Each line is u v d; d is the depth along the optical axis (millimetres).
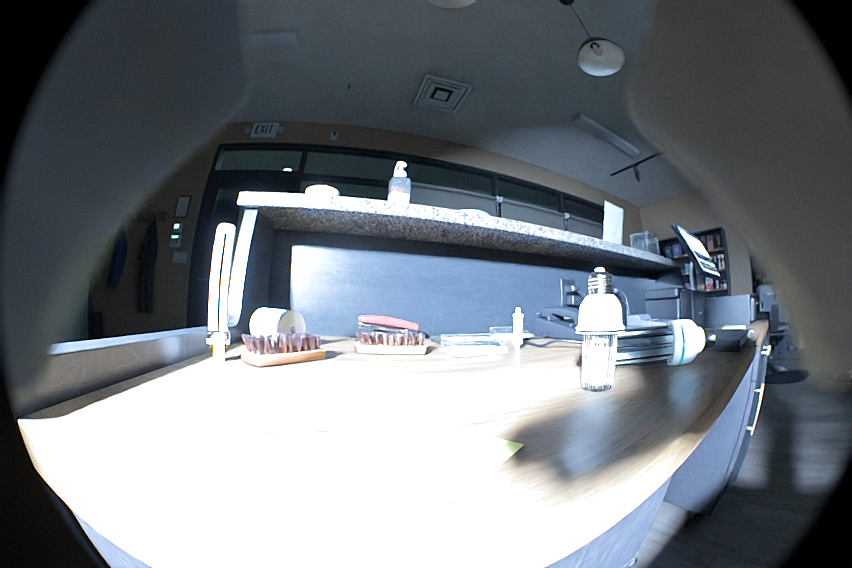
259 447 100
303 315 625
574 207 5468
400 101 2436
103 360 79
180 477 52
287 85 1959
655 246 4242
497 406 199
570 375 284
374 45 1656
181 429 86
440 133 3035
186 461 64
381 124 2828
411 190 2983
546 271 882
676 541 341
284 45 1411
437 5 799
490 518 71
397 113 2638
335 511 69
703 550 219
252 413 138
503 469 106
